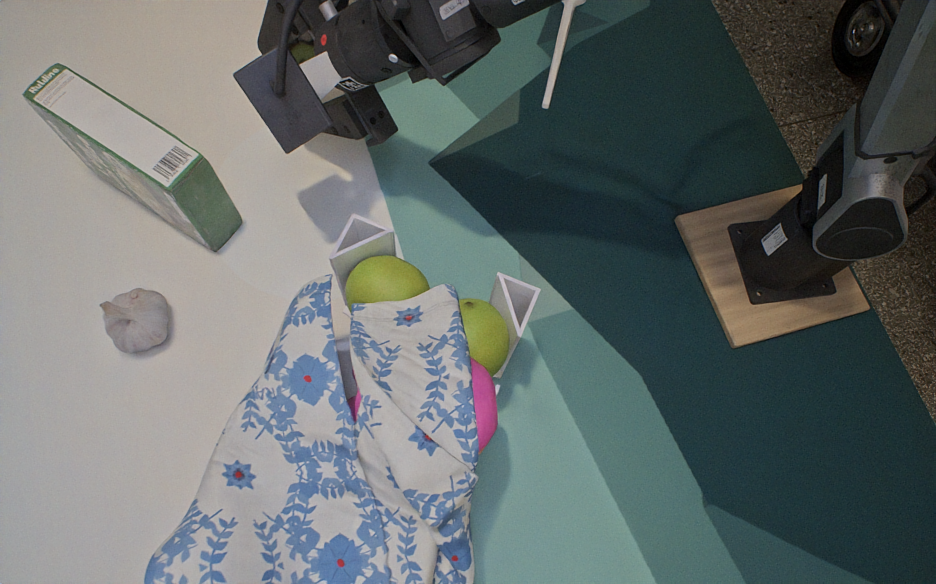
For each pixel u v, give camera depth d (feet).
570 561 1.685
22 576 1.625
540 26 2.225
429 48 1.263
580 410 1.810
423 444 1.185
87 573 1.633
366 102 1.655
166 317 1.780
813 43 6.086
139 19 2.171
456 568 1.322
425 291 1.560
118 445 1.734
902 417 1.839
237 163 2.014
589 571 1.679
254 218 1.957
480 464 1.754
